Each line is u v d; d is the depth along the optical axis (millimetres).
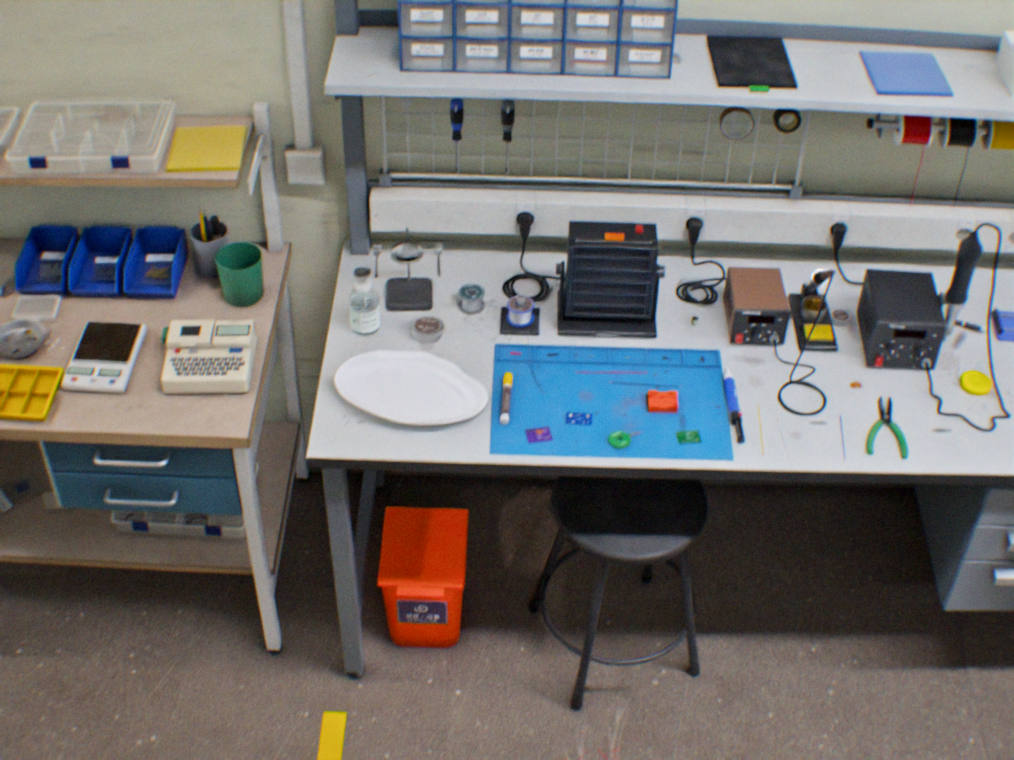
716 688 3112
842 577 3344
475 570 3360
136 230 3084
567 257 2774
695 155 2902
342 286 2949
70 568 3345
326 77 2548
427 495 3535
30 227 3086
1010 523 2699
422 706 3076
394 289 2918
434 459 2589
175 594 3295
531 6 2570
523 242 2941
